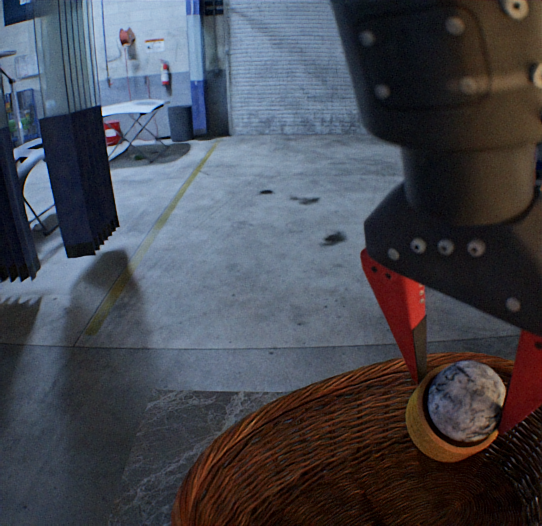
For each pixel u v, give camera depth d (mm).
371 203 3758
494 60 88
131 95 6976
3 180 2026
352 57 117
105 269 2665
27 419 1471
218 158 5583
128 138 7343
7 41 6317
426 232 165
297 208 3652
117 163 5623
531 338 159
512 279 142
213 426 479
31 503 1131
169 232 3216
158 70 6789
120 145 6984
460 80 94
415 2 86
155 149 6411
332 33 6505
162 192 4209
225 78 6893
